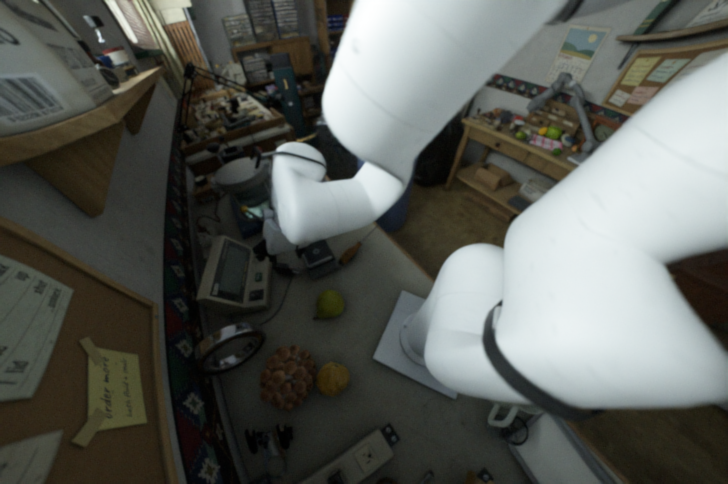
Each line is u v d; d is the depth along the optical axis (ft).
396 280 1.826
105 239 0.994
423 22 0.225
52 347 0.496
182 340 1.245
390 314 1.634
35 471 0.369
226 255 1.677
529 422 1.062
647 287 0.225
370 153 0.419
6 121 0.444
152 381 0.828
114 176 1.297
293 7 7.124
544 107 4.704
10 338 0.421
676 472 2.324
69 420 0.450
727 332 3.405
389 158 0.431
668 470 2.334
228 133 3.661
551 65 4.255
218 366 1.276
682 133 0.200
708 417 2.650
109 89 0.693
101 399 0.560
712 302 3.029
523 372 0.321
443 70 0.267
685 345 0.181
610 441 2.579
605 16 3.062
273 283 1.870
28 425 0.388
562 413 0.292
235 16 6.447
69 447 0.423
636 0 2.771
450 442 1.089
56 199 0.758
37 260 0.566
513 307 0.379
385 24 0.246
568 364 0.255
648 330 0.198
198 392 1.116
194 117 4.833
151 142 2.263
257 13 6.720
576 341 0.250
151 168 1.985
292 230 0.731
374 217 0.925
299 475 1.025
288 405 1.100
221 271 1.567
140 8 4.094
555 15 0.336
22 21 0.396
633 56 3.004
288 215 0.723
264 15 6.883
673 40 2.681
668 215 0.226
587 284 0.273
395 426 1.169
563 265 0.319
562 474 0.881
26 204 0.618
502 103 5.805
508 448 1.027
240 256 1.790
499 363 0.345
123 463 0.508
